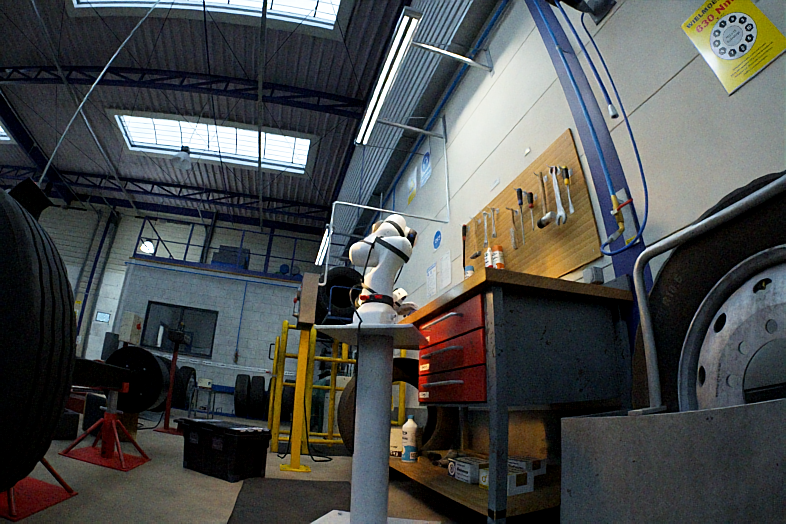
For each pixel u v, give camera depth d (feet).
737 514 1.102
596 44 4.912
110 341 9.871
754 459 1.134
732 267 1.770
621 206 4.037
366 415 3.732
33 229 1.948
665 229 3.675
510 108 7.618
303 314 7.808
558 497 2.927
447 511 4.414
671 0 3.310
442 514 4.280
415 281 12.333
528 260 6.361
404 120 17.067
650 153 3.943
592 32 4.986
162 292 22.244
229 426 5.721
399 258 4.447
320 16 23.589
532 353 3.538
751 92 2.450
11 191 6.322
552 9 6.093
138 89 27.303
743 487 1.135
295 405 7.411
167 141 36.956
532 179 6.510
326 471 7.016
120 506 2.897
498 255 6.923
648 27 3.799
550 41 6.183
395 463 5.357
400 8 21.597
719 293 1.871
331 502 4.679
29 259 1.748
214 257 25.529
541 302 3.804
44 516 1.959
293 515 3.904
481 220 8.314
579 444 2.429
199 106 30.353
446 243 10.262
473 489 3.570
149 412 12.860
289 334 24.059
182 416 14.610
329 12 23.455
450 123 11.129
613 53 4.546
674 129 3.550
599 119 4.900
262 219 47.116
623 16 4.249
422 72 15.154
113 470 4.118
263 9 19.340
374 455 3.562
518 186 6.958
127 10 19.390
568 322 3.829
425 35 15.549
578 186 5.254
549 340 3.661
